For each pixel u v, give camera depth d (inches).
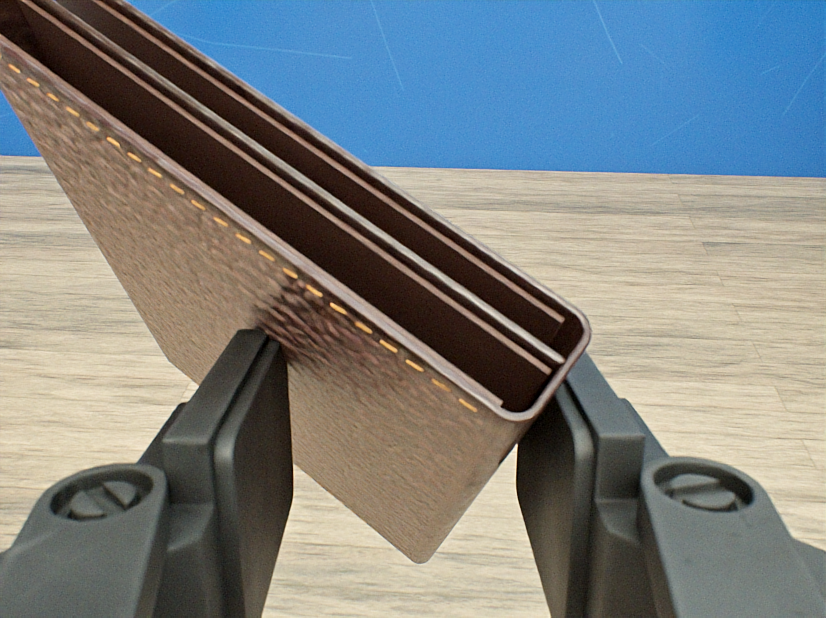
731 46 28.14
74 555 2.39
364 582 14.63
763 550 2.41
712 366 20.30
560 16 28.05
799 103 29.17
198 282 4.43
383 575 14.76
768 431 18.14
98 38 3.68
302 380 4.55
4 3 3.94
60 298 23.51
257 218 3.94
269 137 3.71
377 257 3.32
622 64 28.88
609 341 21.31
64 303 23.26
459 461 3.70
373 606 14.18
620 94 29.56
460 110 30.53
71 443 18.00
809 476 16.90
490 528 15.72
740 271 24.54
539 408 2.94
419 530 5.73
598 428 3.06
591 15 27.93
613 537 2.87
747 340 21.30
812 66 28.32
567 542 3.26
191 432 3.03
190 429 3.06
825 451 17.56
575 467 3.10
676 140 30.47
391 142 31.62
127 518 2.59
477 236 26.79
